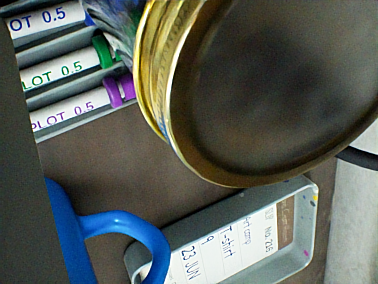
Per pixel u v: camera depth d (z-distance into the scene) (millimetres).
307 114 174
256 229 528
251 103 160
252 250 547
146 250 453
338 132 187
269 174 183
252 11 140
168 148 420
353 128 189
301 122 175
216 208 475
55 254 90
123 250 469
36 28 294
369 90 181
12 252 70
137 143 403
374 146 475
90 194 412
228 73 149
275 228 542
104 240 450
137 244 459
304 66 160
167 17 140
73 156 383
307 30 152
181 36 134
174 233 462
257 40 146
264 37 147
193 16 132
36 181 82
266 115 166
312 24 152
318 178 536
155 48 144
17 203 73
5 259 68
